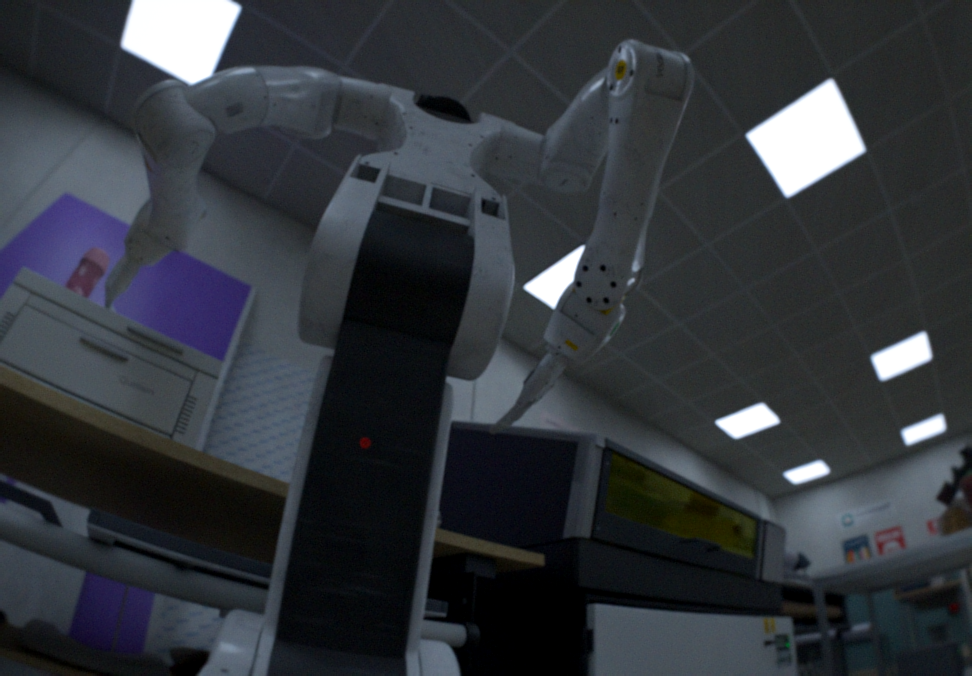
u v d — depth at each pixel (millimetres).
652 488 4649
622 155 605
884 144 2168
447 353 466
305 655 326
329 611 352
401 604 371
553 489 1013
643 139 583
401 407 432
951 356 3714
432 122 706
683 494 5057
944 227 2538
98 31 1872
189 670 830
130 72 2107
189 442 797
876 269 2971
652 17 1873
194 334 2147
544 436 1105
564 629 849
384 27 2009
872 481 5934
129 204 2289
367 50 2109
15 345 628
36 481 833
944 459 5153
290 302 2803
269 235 2879
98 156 2231
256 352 2517
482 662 964
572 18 1929
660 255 3137
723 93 2139
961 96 1786
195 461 564
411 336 460
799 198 2599
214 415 2127
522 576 976
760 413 4802
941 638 3748
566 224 2990
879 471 5901
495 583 1028
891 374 4034
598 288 695
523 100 2313
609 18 1908
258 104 587
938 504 4997
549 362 769
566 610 866
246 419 2241
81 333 720
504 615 981
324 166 2707
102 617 1163
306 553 363
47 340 672
